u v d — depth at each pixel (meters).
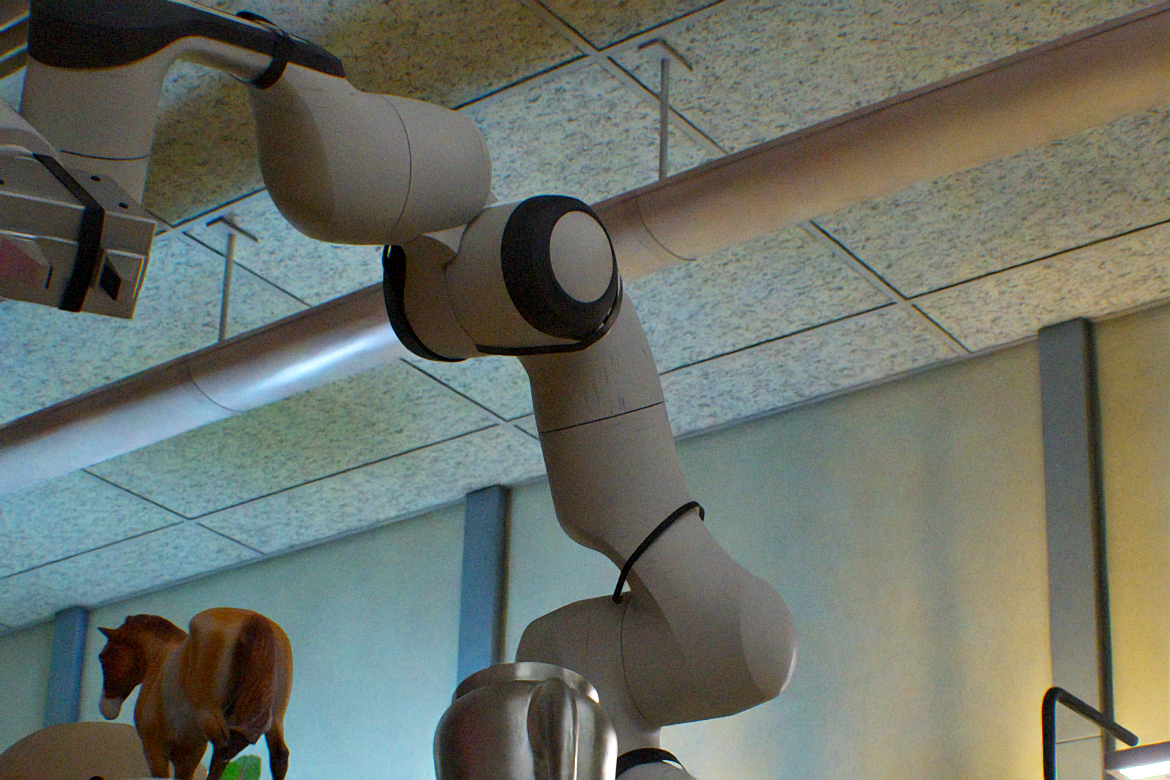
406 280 1.886
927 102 4.008
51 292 1.414
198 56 1.616
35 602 7.539
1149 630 5.220
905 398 5.821
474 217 1.850
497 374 5.908
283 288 5.514
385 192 1.747
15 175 1.416
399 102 1.779
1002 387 5.652
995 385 5.667
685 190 4.299
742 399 5.999
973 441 5.659
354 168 1.724
